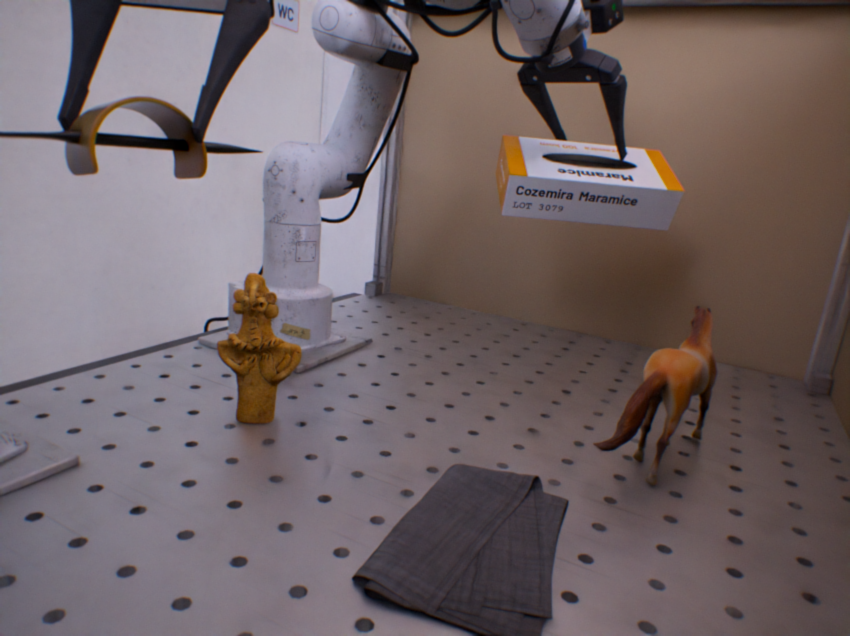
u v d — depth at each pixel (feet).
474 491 1.703
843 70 2.798
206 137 5.141
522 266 3.744
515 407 2.416
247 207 5.750
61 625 1.133
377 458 1.900
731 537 1.657
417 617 1.251
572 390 2.668
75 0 1.265
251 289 1.932
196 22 4.801
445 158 3.840
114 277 4.640
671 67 3.139
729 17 2.972
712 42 3.029
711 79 3.064
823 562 1.567
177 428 1.963
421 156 3.916
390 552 1.395
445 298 4.040
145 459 1.755
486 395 2.513
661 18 3.114
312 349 2.779
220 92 1.233
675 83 3.146
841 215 2.918
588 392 2.662
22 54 3.717
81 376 2.295
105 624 1.147
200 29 4.849
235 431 1.984
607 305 3.546
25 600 1.183
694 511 1.764
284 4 5.601
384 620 1.234
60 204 4.142
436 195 3.921
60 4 3.851
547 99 2.562
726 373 3.133
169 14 4.571
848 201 2.893
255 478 1.716
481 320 3.723
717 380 3.003
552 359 3.084
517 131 3.590
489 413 2.332
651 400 1.927
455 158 3.809
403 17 3.679
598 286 3.548
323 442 1.970
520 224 3.696
